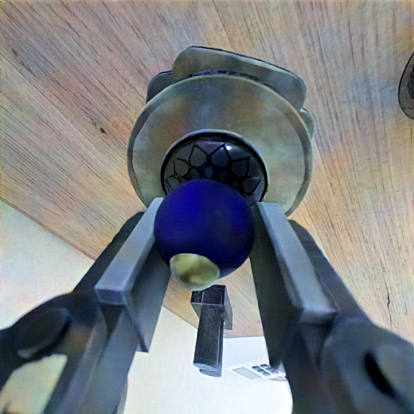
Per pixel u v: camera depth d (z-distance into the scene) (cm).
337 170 13.9
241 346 39.7
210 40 10.4
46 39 11.8
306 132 5.0
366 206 15.4
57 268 27.1
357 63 10.1
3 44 12.4
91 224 23.6
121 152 16.1
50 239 27.7
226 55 6.3
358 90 10.8
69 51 11.9
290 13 9.3
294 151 5.4
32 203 22.8
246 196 5.9
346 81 10.6
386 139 12.1
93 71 12.4
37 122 15.6
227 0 9.4
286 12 9.3
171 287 31.2
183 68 6.7
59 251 28.1
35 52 12.3
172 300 34.6
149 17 10.3
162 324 38.1
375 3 8.8
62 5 10.6
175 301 34.7
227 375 48.5
